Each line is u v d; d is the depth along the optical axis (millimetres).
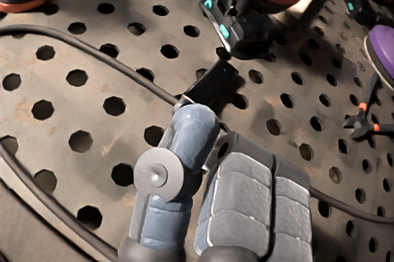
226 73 269
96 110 225
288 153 268
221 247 76
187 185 91
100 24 263
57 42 239
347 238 248
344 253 240
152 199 89
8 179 179
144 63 259
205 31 303
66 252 172
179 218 90
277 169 105
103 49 408
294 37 353
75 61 237
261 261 84
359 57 395
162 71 262
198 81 254
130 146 221
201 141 91
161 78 258
